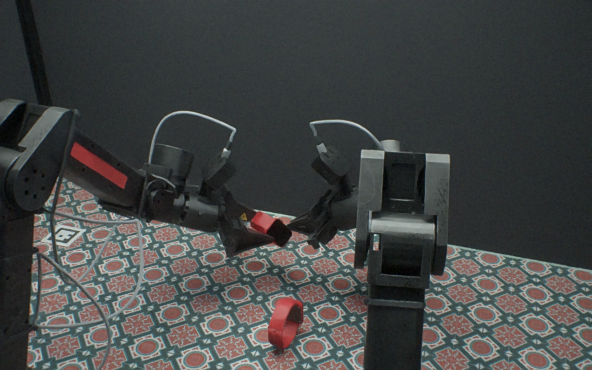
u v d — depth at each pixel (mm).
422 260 566
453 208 1130
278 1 1046
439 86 1028
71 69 1253
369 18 1011
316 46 1063
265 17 1067
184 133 1241
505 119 1020
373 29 1018
